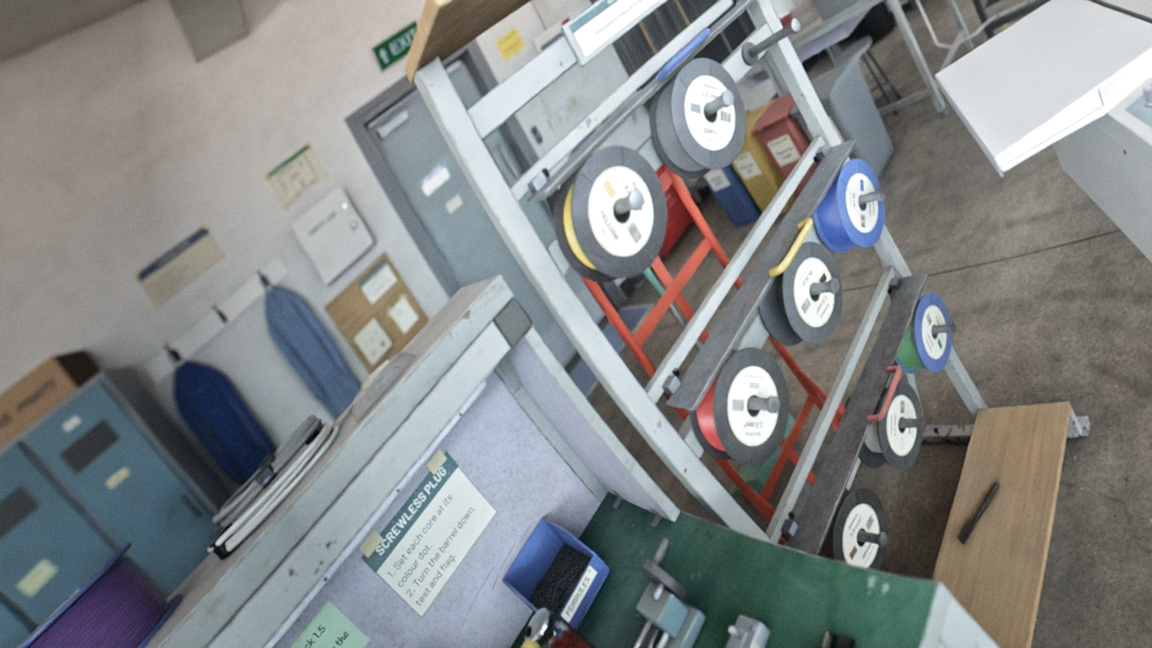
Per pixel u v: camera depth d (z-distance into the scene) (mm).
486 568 603
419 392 461
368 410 437
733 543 608
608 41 803
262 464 388
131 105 1539
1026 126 802
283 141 2155
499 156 3504
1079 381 1470
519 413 726
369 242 2397
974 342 1826
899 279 1259
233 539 307
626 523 722
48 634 184
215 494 1411
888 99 3866
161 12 1701
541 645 435
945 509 1360
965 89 1022
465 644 540
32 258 1135
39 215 1178
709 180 3760
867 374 1070
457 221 3120
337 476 366
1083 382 1460
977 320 1904
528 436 727
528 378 690
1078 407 1404
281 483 349
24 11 1115
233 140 1927
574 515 746
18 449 877
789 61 1155
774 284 952
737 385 753
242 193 1922
